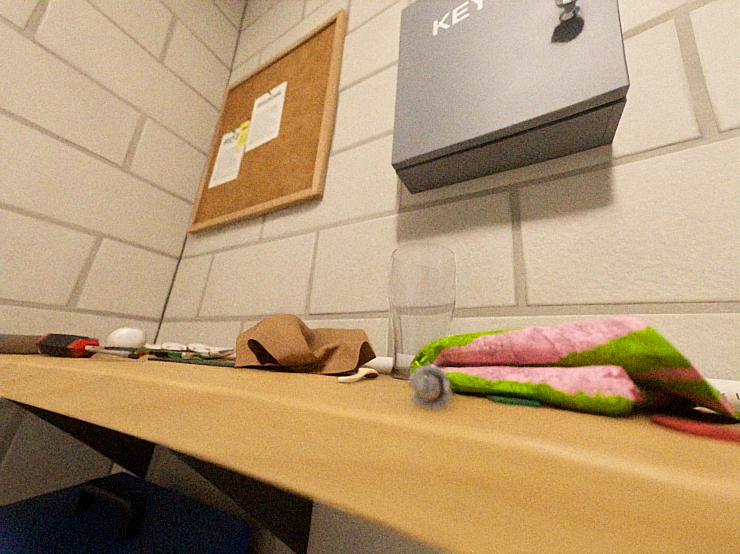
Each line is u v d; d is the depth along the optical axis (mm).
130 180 830
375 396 136
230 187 860
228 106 1031
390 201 558
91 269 745
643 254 343
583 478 63
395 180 567
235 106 1003
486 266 429
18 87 686
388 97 648
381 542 393
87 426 605
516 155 421
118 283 785
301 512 434
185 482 613
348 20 822
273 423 110
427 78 474
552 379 140
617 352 137
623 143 387
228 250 797
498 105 392
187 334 774
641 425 111
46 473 671
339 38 775
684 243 329
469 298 428
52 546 406
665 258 333
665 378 137
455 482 75
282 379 198
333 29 817
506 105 386
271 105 874
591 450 66
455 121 421
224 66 1126
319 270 597
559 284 375
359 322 513
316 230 641
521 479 68
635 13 431
